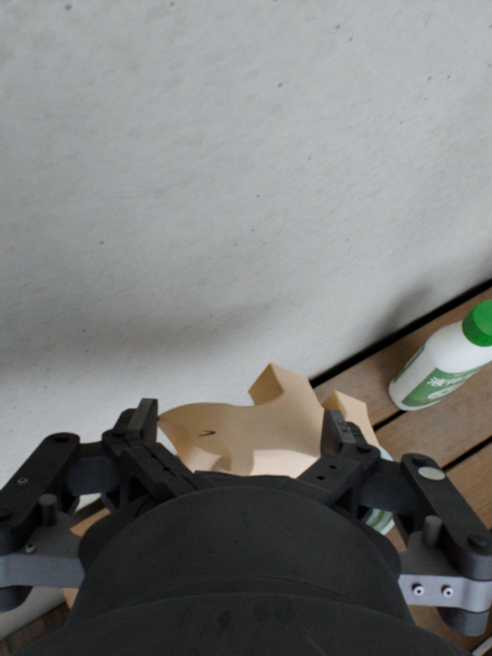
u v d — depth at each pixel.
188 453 0.225
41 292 0.198
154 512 0.113
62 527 0.151
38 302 0.202
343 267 0.343
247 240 0.248
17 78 0.126
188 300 0.267
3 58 0.120
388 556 0.140
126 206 0.183
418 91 0.220
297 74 0.174
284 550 0.095
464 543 0.145
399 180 0.280
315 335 0.440
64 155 0.151
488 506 0.511
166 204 0.194
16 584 0.141
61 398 0.283
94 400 0.309
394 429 0.537
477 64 0.227
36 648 0.065
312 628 0.061
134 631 0.061
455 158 0.295
